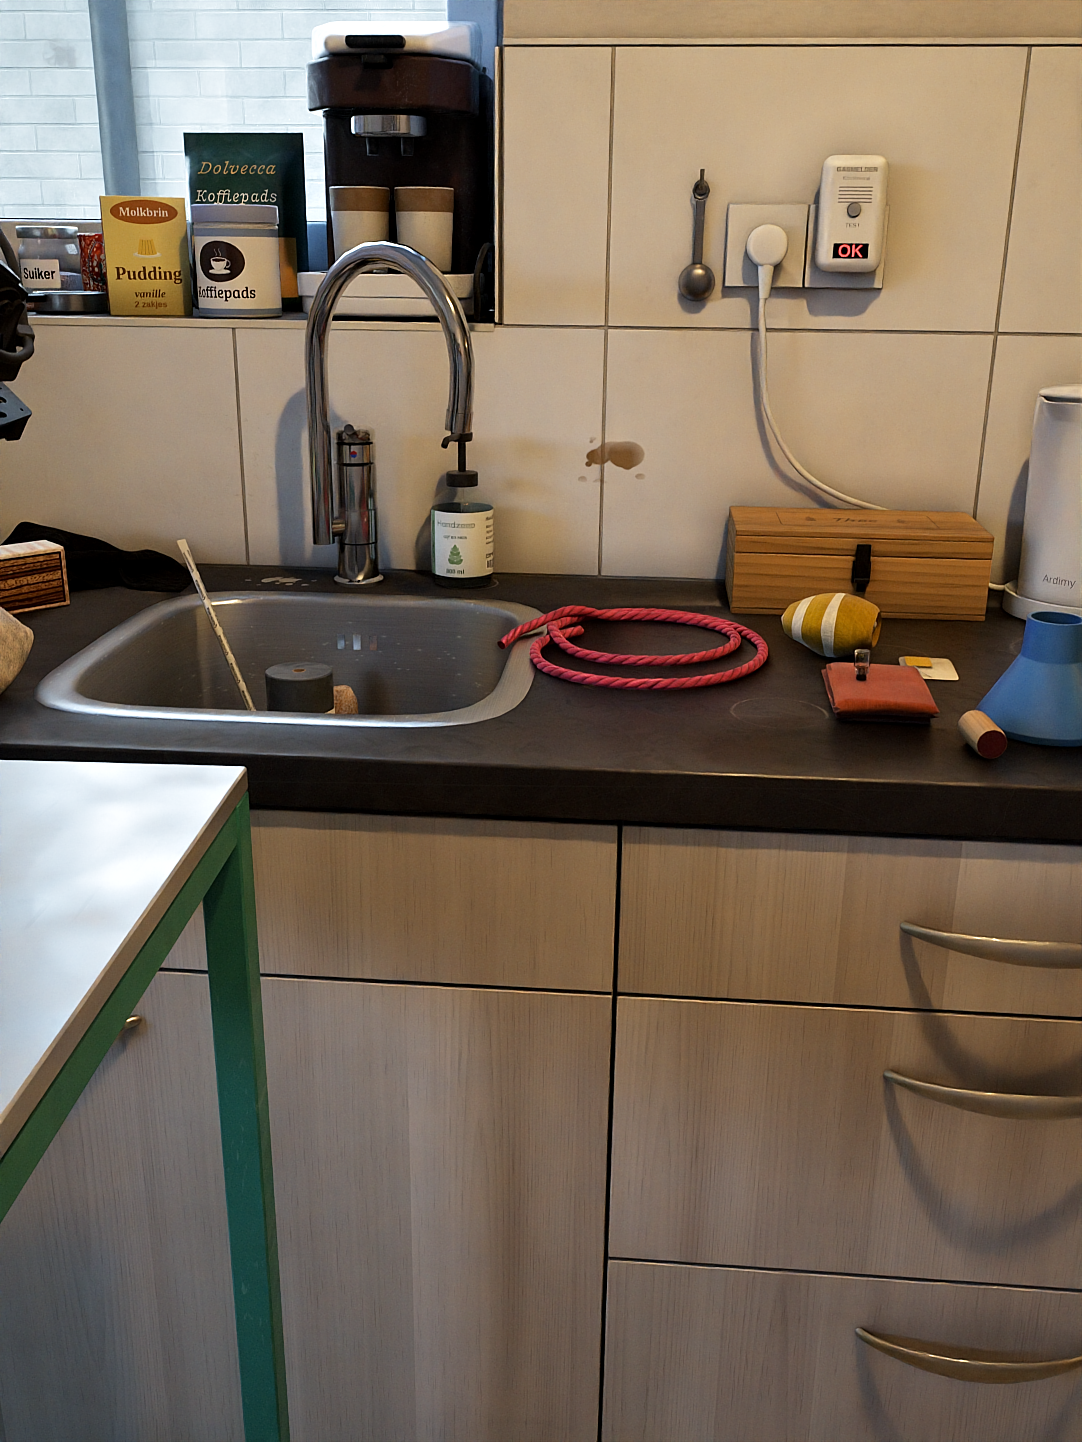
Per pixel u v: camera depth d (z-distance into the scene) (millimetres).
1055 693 991
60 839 747
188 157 1628
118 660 1209
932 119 1315
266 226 1441
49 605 1335
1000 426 1404
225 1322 1137
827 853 950
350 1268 1107
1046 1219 1034
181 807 792
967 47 1292
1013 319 1369
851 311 1380
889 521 1369
